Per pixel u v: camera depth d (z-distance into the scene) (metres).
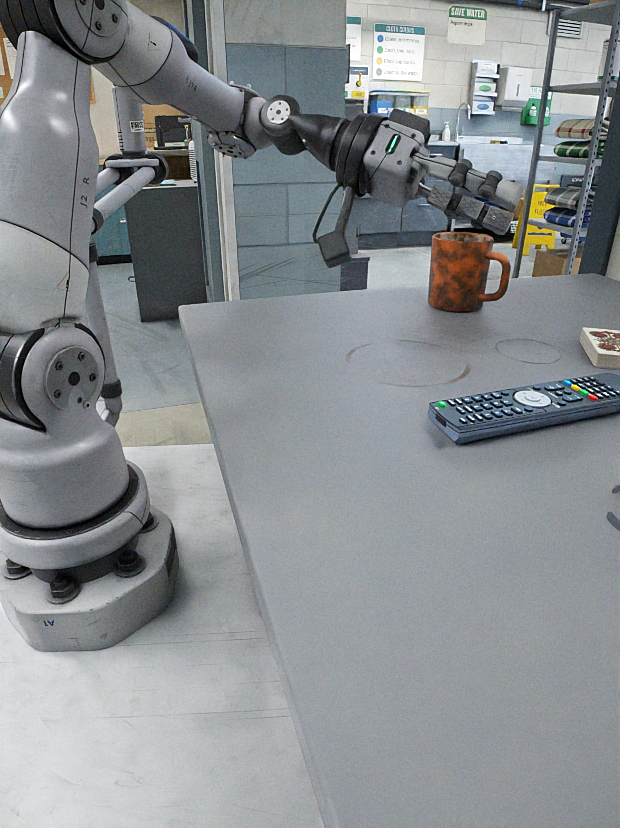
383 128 0.426
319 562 0.303
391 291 0.813
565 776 0.197
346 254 0.450
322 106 1.650
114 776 0.316
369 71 4.546
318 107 1.648
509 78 4.789
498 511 0.343
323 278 1.927
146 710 0.356
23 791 0.306
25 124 0.292
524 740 0.210
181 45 0.372
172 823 0.293
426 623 0.265
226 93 0.439
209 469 0.617
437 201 0.466
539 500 0.353
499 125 5.112
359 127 0.431
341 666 0.243
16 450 0.343
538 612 0.270
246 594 0.450
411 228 4.755
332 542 0.318
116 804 0.302
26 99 0.295
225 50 1.499
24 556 0.366
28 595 0.387
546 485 0.368
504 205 0.411
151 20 0.348
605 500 0.352
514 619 0.266
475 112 4.900
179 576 0.468
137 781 0.314
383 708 0.225
